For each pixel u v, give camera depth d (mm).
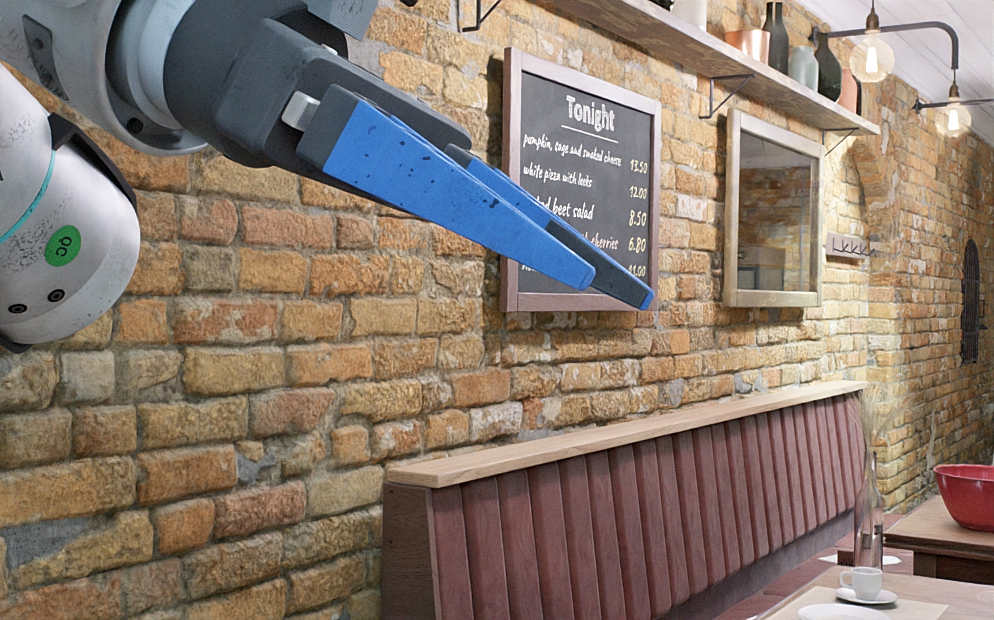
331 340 2184
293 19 394
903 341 6244
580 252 390
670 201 3507
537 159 2707
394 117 355
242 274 1968
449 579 2231
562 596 2587
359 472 2252
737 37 3617
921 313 6613
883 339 5982
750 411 3670
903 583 2461
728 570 3448
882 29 4529
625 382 3258
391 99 383
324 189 2135
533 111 2686
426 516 2181
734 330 4005
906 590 2402
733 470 3581
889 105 5872
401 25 2325
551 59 2864
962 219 7646
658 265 3437
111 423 1732
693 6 3191
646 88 3332
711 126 3794
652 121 3248
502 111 2680
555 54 2880
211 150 1912
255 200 2001
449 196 334
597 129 2967
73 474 1675
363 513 2268
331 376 2168
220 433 1925
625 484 2922
